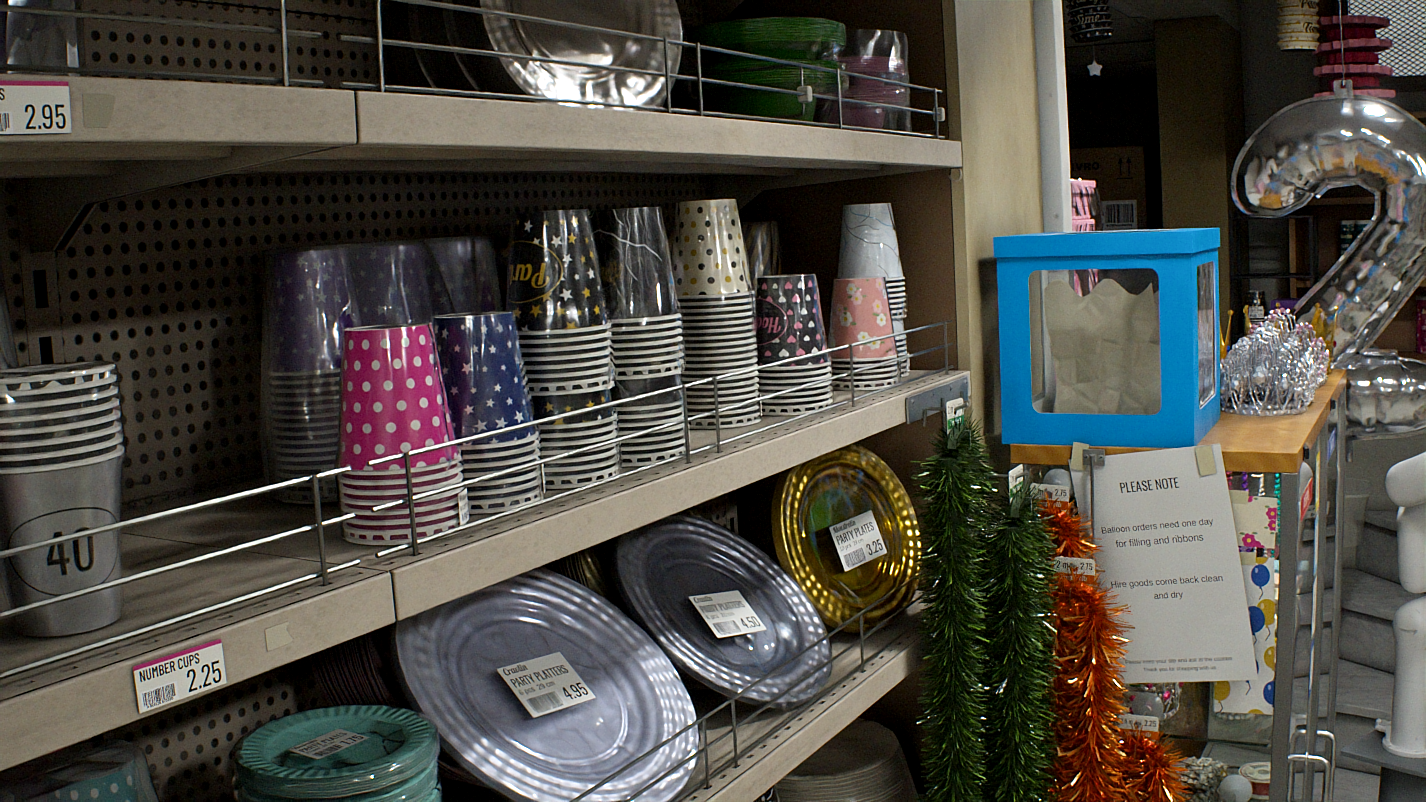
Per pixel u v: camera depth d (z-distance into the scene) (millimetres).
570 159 1091
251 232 1100
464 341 919
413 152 927
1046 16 1911
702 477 1078
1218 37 3741
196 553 833
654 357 1080
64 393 633
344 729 997
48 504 631
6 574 642
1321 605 1888
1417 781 2456
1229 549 1548
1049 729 1564
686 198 1716
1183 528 1576
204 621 674
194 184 1045
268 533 887
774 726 1260
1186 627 1581
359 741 951
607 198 1562
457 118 813
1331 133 2217
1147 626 1606
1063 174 1939
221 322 1074
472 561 832
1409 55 3881
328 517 934
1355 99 2232
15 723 550
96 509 651
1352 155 2211
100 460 648
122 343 987
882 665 1438
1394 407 2225
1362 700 3506
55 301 932
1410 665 2455
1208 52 3762
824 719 1285
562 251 991
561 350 989
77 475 639
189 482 1046
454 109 810
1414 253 2186
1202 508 1562
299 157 846
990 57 1727
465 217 1343
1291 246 3885
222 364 1076
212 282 1066
